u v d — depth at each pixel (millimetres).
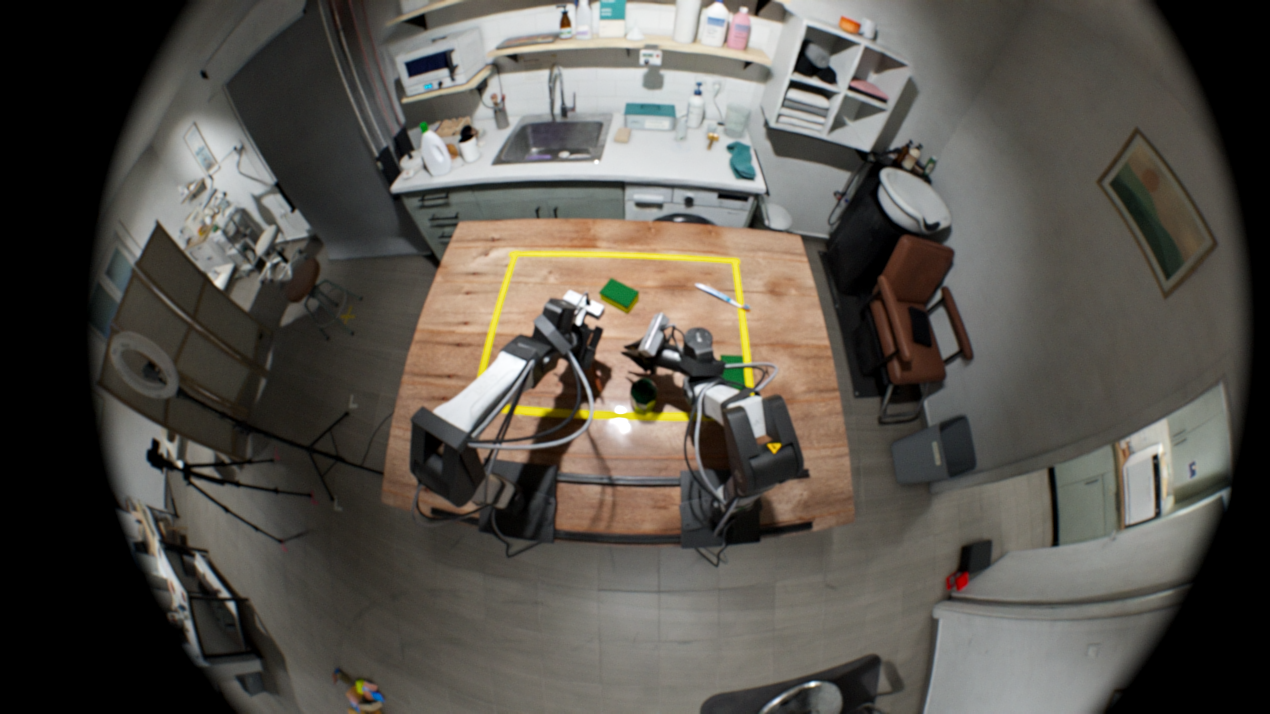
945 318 1721
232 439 923
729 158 1466
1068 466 1403
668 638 1188
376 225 1849
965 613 945
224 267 1070
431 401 797
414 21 846
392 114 1347
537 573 1289
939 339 1770
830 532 1505
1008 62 814
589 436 816
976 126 1243
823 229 2410
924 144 1591
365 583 1004
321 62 697
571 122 1542
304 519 1050
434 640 956
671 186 1423
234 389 1055
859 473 1679
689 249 1141
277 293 1767
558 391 863
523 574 1274
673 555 1416
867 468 1694
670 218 1567
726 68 1373
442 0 816
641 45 1123
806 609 1283
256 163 1114
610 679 1031
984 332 1387
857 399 1908
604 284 1039
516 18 1051
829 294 2283
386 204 1699
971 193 1414
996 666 504
